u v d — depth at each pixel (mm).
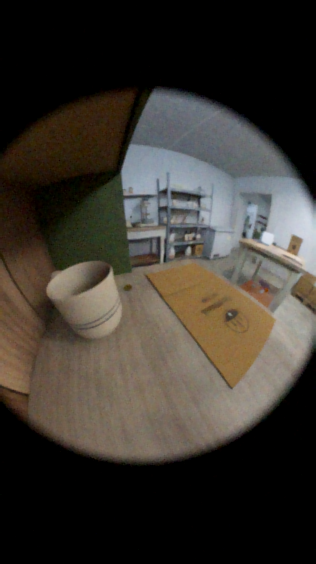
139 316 178
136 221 2032
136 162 1404
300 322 488
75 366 102
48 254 211
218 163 1447
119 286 259
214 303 183
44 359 100
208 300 192
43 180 113
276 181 796
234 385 62
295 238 475
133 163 1404
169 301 202
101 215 215
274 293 905
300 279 785
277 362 54
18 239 112
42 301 165
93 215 210
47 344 122
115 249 267
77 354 118
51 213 174
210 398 61
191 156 1462
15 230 103
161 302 204
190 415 51
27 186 101
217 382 75
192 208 1753
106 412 59
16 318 91
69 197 172
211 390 69
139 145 1207
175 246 2604
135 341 139
